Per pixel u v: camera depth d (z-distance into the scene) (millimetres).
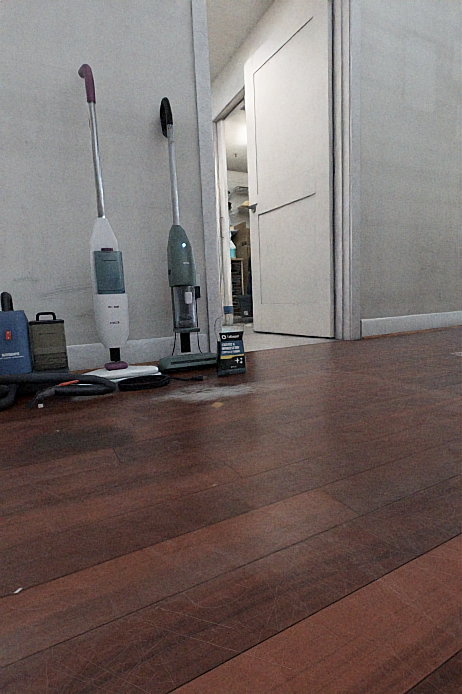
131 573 381
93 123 1308
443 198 2504
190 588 358
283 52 2413
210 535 437
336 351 1817
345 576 364
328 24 2084
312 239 2370
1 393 1011
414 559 383
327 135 2166
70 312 1499
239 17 2772
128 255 1583
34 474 619
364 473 571
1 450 731
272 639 301
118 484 572
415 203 2380
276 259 2702
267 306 2846
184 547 418
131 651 296
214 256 1753
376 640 296
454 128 2485
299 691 260
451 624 307
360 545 408
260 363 1578
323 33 2111
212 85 3592
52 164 1418
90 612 335
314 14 2152
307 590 349
